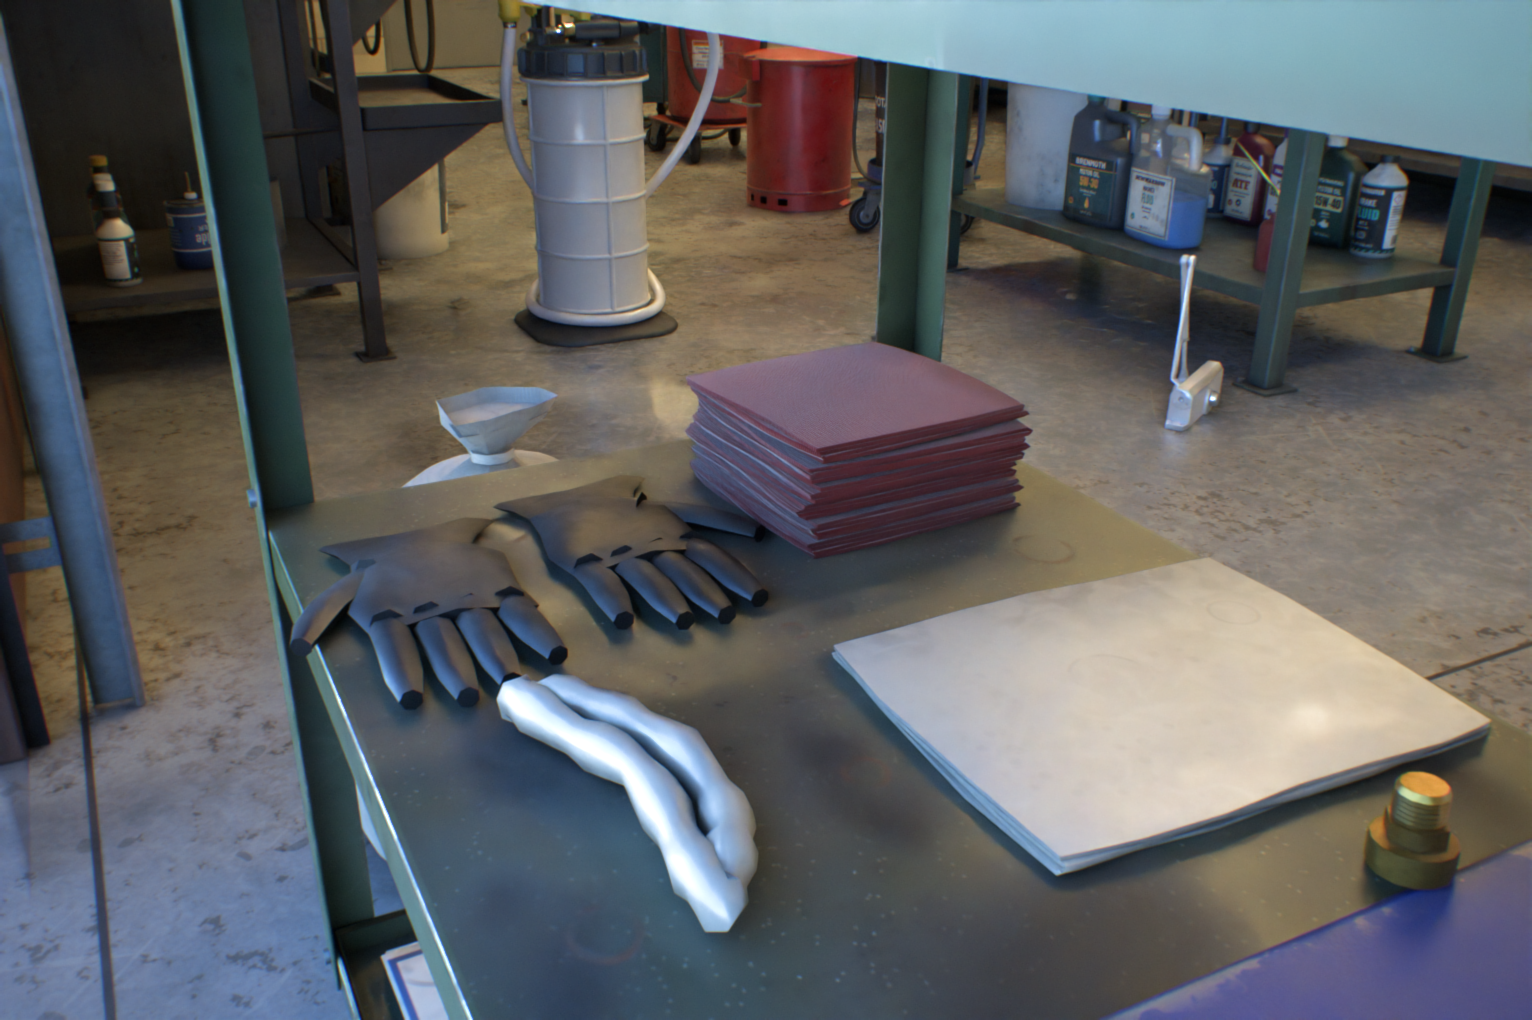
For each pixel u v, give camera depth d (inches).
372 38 317.16
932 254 39.64
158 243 118.22
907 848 21.73
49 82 122.41
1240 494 86.52
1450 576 75.77
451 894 20.65
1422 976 18.90
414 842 21.81
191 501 84.66
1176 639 27.30
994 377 108.54
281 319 32.51
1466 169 108.03
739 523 32.44
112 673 62.20
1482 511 84.20
